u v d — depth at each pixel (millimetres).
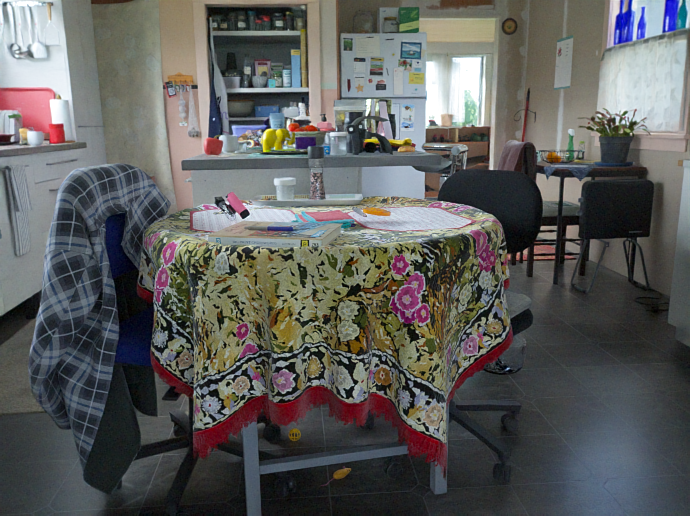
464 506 1644
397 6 5474
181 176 4659
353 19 5469
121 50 4433
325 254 1253
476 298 1470
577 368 2546
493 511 1621
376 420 2126
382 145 2387
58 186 3539
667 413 2146
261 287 1282
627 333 2954
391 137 3011
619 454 1888
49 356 1448
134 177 1759
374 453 1617
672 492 1692
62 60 3848
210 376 1320
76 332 1494
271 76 5017
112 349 1528
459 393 2328
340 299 1259
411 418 1329
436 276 1337
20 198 2912
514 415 2041
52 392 1571
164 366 1434
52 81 3870
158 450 1752
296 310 1271
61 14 3790
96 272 1526
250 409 1383
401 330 1327
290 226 1484
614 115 4082
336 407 1315
